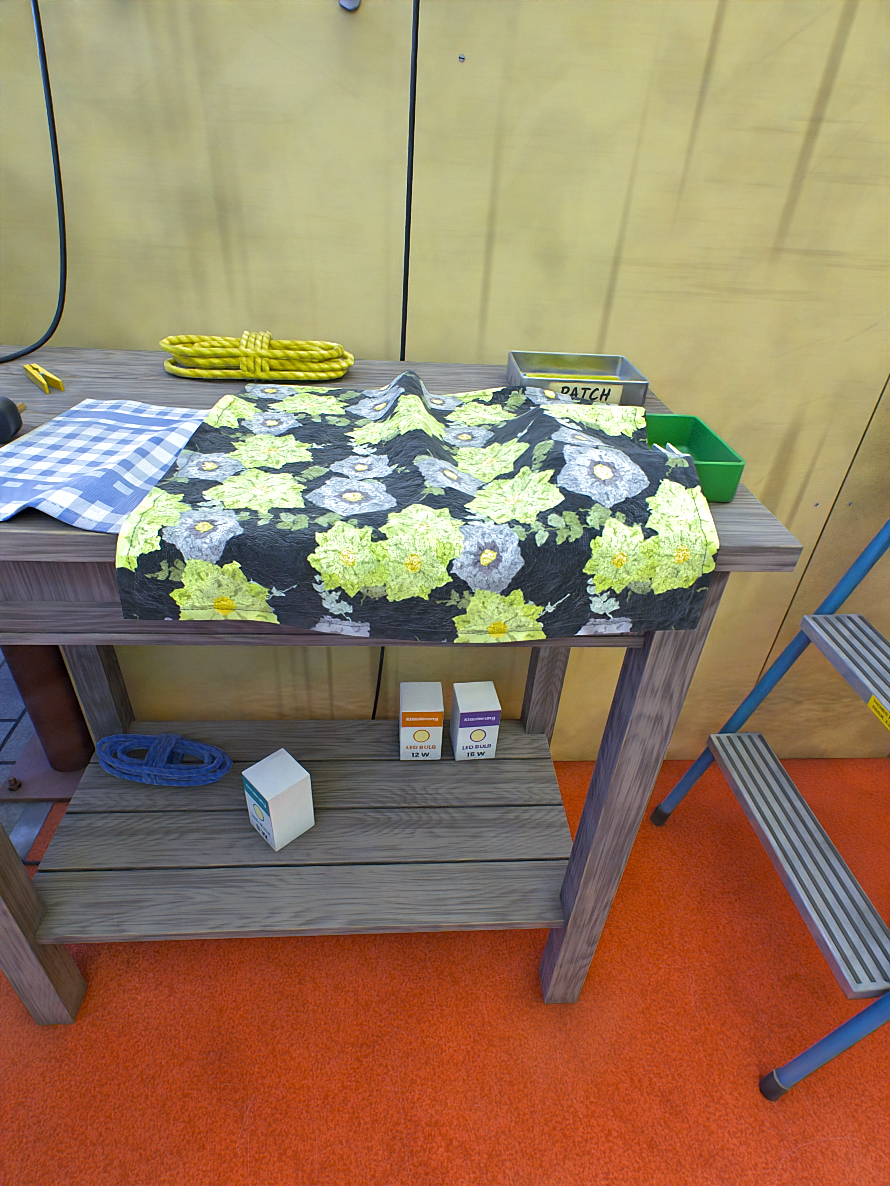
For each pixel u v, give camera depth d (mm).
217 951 980
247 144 713
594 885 778
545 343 852
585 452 504
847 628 921
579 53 687
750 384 901
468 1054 889
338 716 1209
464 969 980
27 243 752
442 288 807
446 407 674
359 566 452
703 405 914
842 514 1029
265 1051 878
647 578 481
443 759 1053
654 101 714
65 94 679
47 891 835
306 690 1168
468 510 485
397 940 1009
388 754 1051
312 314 815
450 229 771
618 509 479
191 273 780
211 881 858
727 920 1066
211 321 812
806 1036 932
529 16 667
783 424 937
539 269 802
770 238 798
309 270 787
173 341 718
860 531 1050
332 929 819
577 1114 841
